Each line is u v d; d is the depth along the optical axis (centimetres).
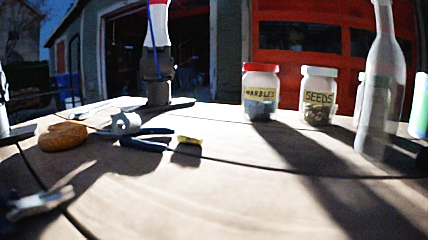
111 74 437.8
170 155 20.9
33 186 11.2
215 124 32.6
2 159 13.4
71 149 20.3
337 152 19.7
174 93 619.6
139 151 21.6
